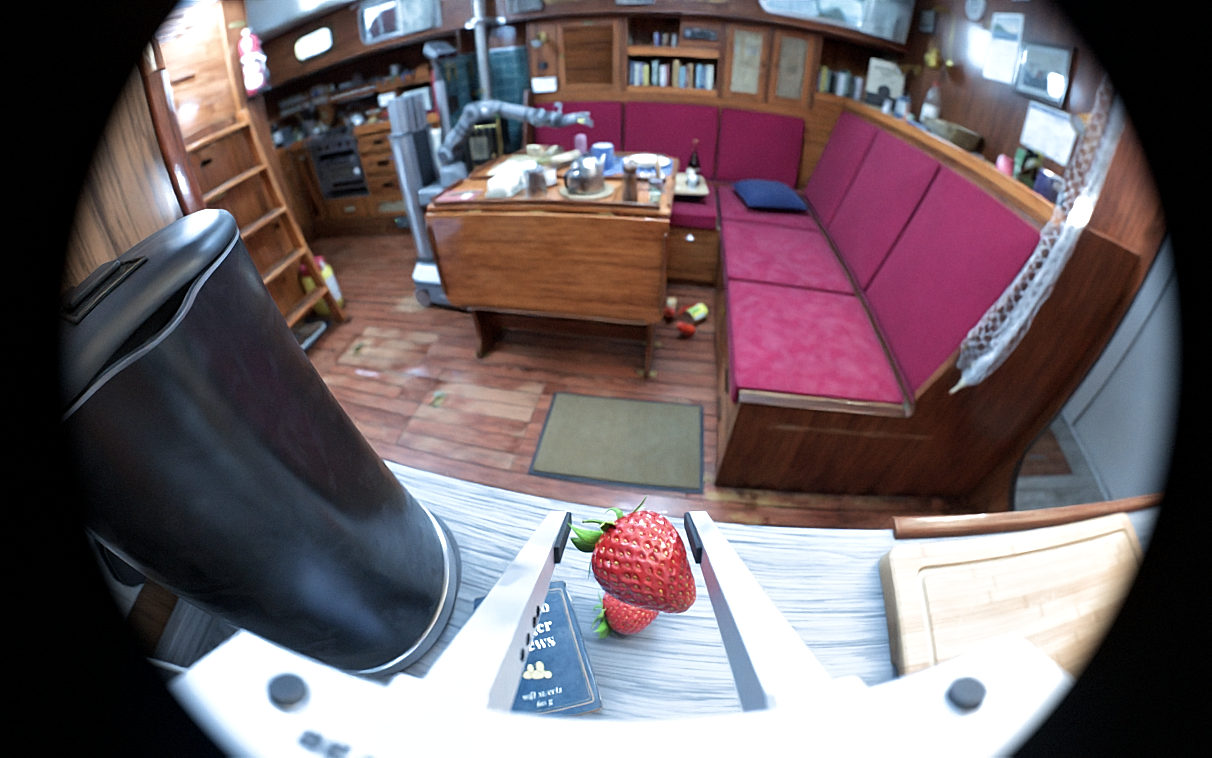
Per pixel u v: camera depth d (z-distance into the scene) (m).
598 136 2.328
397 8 1.796
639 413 1.560
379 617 0.177
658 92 2.167
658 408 1.579
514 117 1.522
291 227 1.659
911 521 0.290
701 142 2.253
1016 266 0.693
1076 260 0.567
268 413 0.114
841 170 1.782
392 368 1.765
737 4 1.651
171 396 0.072
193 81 0.957
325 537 0.136
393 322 2.040
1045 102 0.728
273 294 1.805
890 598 0.238
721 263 1.921
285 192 1.750
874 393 1.037
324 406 0.162
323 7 1.668
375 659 0.185
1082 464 1.176
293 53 1.973
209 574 0.093
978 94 1.101
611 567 0.133
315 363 1.788
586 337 1.927
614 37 1.976
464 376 1.729
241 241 0.120
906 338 1.088
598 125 2.288
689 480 1.333
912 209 1.178
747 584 0.098
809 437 1.092
